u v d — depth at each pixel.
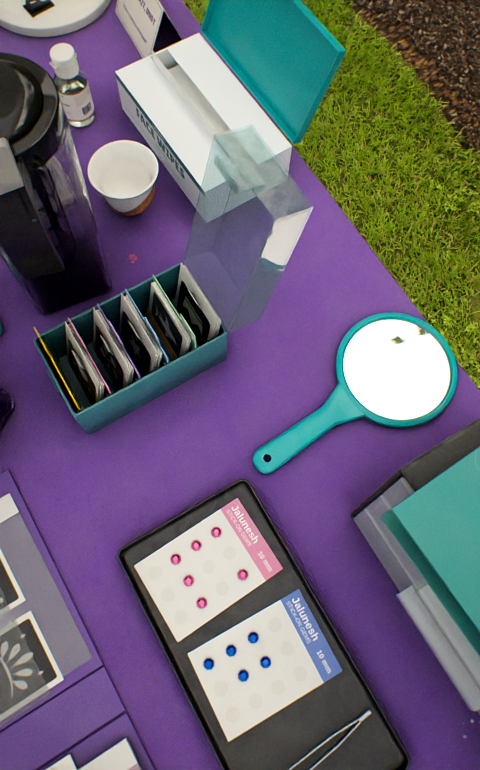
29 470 0.619
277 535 0.596
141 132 0.758
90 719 0.545
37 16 0.795
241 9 0.697
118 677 0.559
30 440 0.630
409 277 1.553
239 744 0.542
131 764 0.526
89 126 0.765
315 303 0.691
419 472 0.426
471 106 1.737
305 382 0.659
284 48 0.669
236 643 0.567
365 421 0.646
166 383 0.628
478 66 1.788
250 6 0.686
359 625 0.579
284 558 0.596
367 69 1.779
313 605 0.582
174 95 0.714
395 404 0.646
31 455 0.625
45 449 0.627
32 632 0.566
